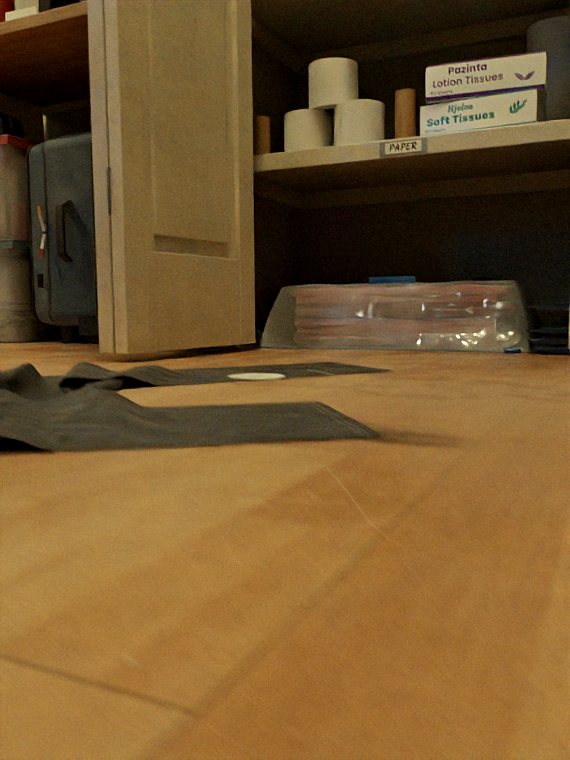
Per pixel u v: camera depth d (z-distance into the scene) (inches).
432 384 31.32
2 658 6.98
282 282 74.73
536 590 8.55
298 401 25.98
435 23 66.89
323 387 30.48
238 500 12.66
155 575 9.13
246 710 6.05
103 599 8.39
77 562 9.62
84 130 89.87
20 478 14.44
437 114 55.38
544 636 7.36
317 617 7.85
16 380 25.68
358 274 75.56
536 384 31.00
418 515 11.66
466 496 12.81
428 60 70.18
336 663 6.84
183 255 48.96
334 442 18.03
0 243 71.96
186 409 23.58
